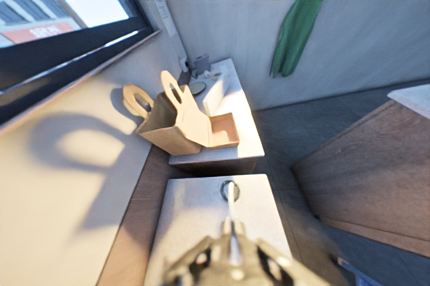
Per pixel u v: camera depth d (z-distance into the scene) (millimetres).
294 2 724
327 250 714
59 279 167
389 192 385
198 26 824
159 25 584
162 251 322
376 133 396
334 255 695
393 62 1050
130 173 304
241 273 74
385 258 639
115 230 249
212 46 934
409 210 345
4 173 139
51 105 184
